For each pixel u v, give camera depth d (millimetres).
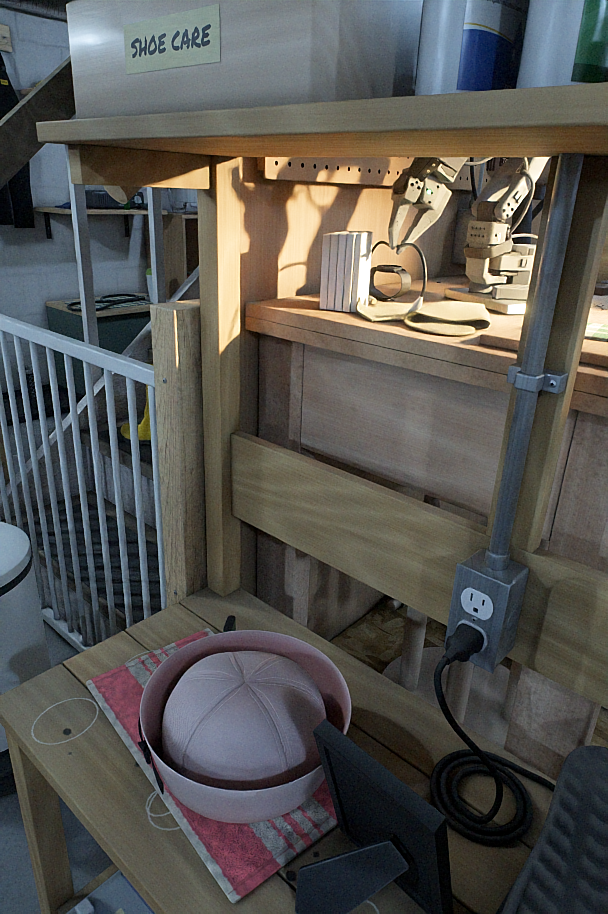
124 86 535
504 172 875
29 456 2570
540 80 372
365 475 1263
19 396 3256
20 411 3048
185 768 630
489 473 724
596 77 367
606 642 587
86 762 691
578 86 295
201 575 995
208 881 578
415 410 769
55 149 3071
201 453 918
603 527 650
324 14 401
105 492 1817
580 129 311
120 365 985
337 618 1348
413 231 820
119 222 3431
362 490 743
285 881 586
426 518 690
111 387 1044
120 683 796
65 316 3154
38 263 3171
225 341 827
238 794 585
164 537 979
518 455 565
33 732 726
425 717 769
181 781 599
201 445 913
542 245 530
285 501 843
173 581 997
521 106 313
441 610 711
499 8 400
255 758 614
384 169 989
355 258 812
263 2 418
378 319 785
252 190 841
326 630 1328
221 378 841
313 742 651
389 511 724
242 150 614
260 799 595
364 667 846
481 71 409
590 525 658
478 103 327
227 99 461
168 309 817
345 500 767
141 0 494
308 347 860
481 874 594
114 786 665
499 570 611
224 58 453
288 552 1006
